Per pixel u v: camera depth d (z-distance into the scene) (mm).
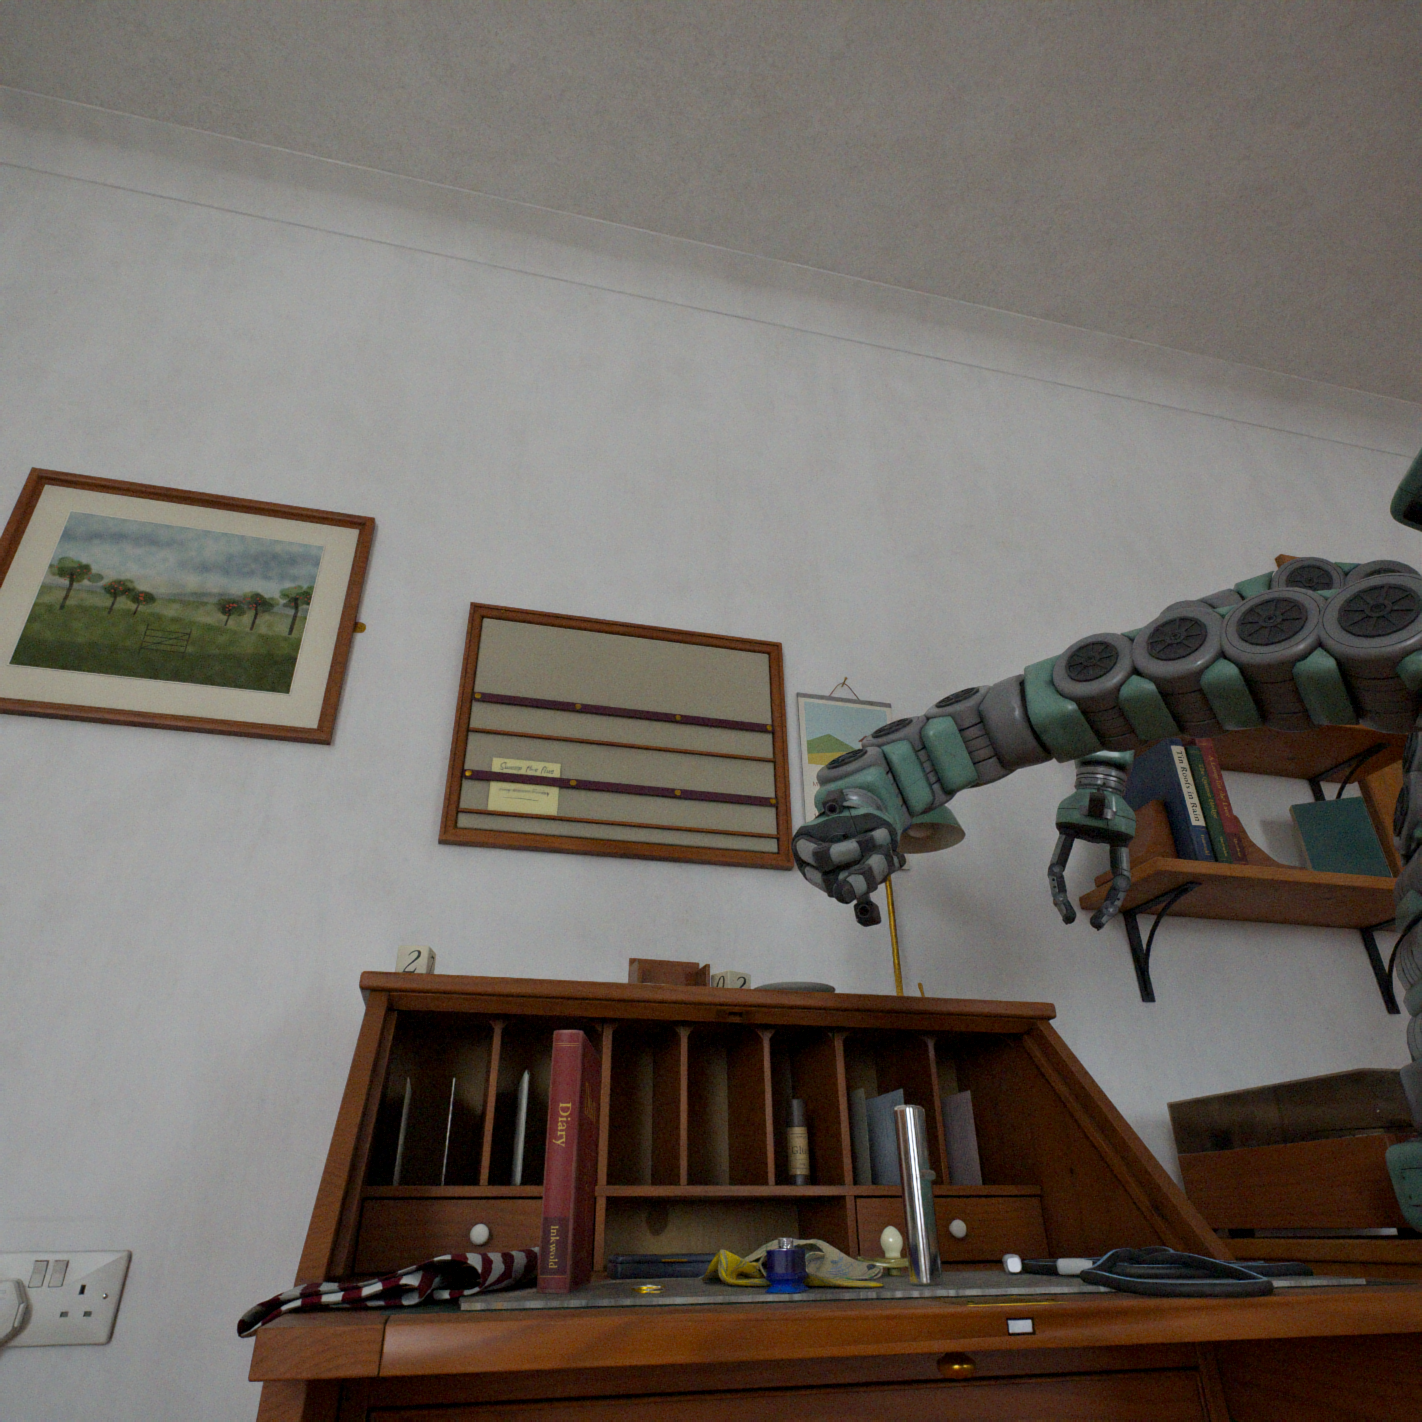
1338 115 1772
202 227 1783
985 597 1832
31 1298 997
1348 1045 1556
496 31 1634
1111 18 1626
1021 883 1548
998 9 1612
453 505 1624
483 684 1461
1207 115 1769
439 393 1735
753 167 1847
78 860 1216
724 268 2029
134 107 1738
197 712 1338
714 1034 1241
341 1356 425
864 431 1971
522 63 1679
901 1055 1236
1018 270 2052
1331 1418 706
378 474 1616
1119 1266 654
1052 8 1611
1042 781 1656
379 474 1616
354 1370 424
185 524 1473
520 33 1637
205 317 1684
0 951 1147
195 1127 1111
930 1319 491
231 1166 1102
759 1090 1115
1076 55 1676
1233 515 2144
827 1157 1122
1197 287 2094
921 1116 643
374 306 1797
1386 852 1770
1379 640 723
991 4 1605
